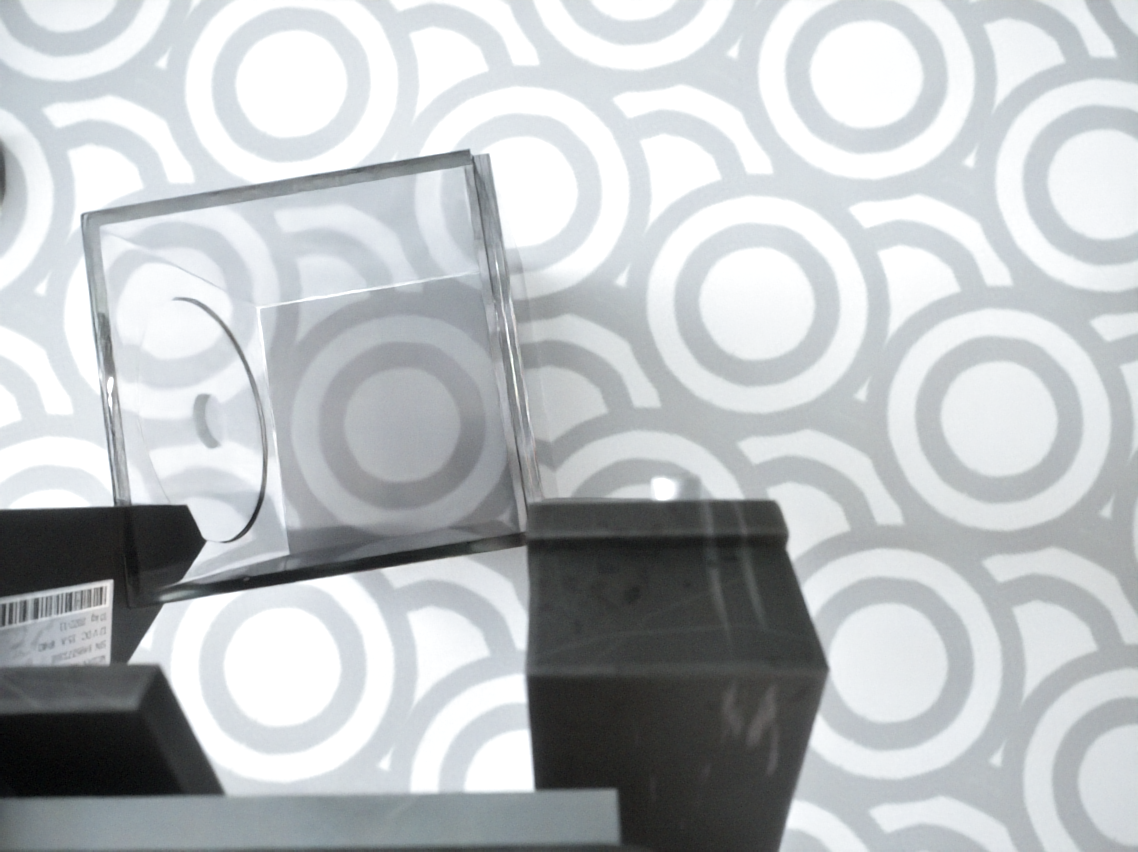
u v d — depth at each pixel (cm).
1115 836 20.5
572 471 21.3
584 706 6.2
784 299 21.6
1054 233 21.6
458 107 22.1
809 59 22.0
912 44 22.0
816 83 22.0
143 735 5.5
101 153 22.1
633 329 21.6
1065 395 21.3
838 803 20.7
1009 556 21.0
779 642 6.2
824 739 20.8
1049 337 21.4
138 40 22.3
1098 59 21.9
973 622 20.9
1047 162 21.7
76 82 22.3
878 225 21.7
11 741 5.5
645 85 22.0
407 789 20.8
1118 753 20.7
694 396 21.4
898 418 21.3
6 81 22.3
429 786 20.8
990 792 20.6
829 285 21.6
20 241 22.0
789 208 21.8
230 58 22.3
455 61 22.2
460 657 21.0
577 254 21.7
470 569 21.2
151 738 5.5
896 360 21.4
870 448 21.3
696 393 21.4
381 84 22.1
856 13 22.1
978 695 20.8
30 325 21.8
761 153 21.9
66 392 21.7
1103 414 21.3
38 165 22.1
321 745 20.9
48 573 11.9
